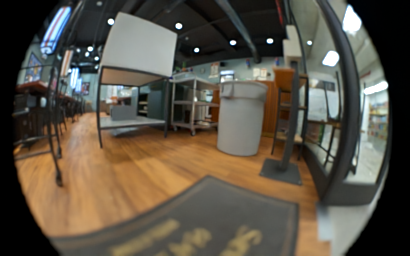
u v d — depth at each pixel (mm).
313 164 622
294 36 483
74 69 2530
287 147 700
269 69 3555
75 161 521
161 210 385
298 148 1302
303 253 109
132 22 799
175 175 687
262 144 1510
